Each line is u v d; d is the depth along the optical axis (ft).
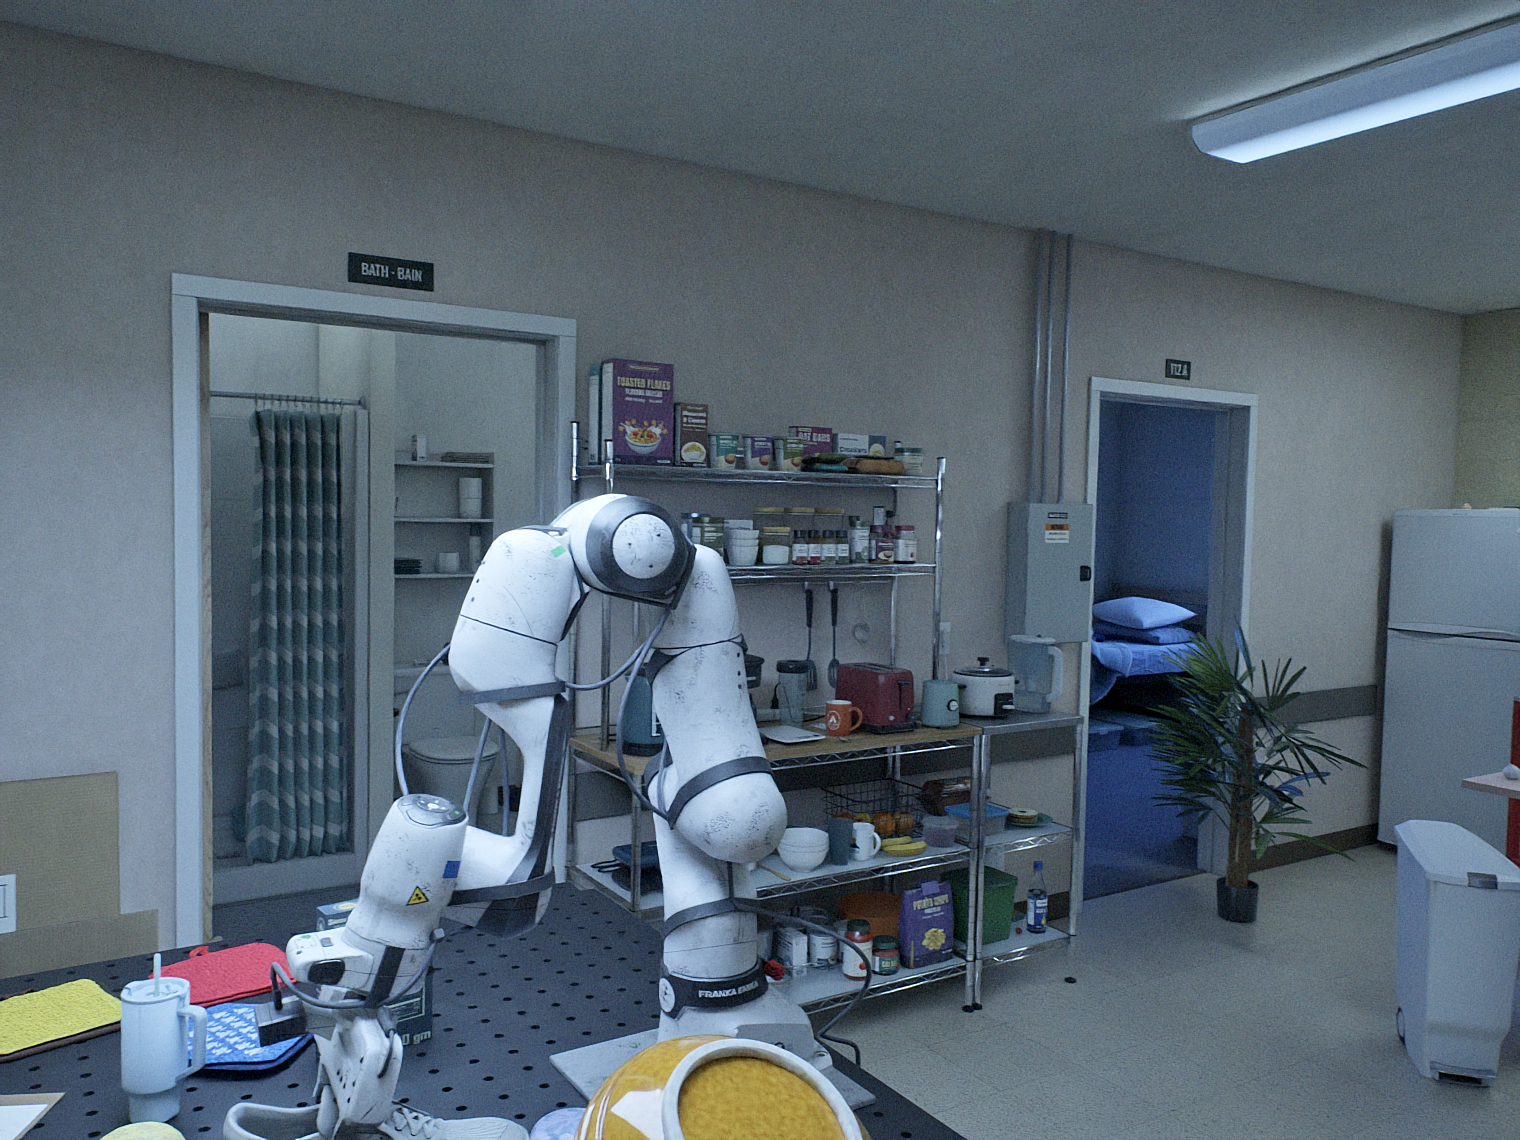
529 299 10.756
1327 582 17.755
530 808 4.032
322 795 15.607
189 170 9.217
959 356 13.582
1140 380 15.265
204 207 9.287
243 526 17.490
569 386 10.966
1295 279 16.682
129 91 8.973
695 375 11.730
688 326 11.656
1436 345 18.970
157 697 9.306
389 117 10.003
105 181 8.921
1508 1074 11.093
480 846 4.024
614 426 10.530
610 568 3.995
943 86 9.373
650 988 5.500
